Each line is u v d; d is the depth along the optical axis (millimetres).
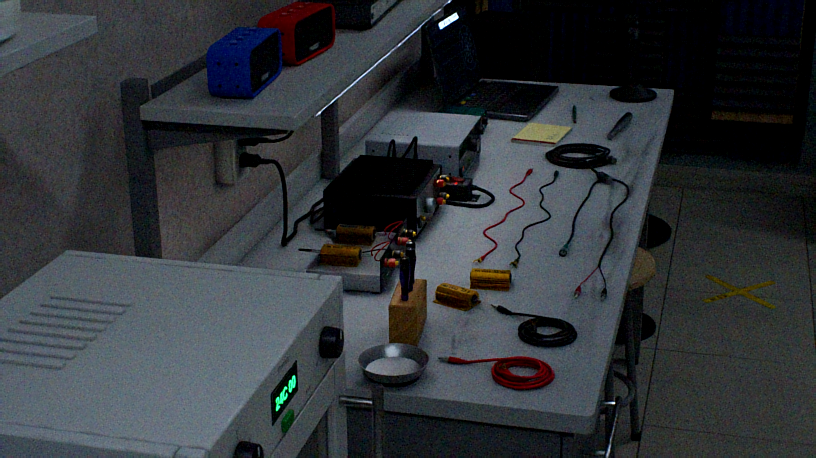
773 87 4714
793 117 4810
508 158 2844
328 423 1228
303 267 2268
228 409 973
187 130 1797
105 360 1051
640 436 3255
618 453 3200
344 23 2215
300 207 2557
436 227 2447
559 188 2653
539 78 3679
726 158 4992
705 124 4943
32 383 1014
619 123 3027
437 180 2484
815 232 4608
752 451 3204
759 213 4795
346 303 2122
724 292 4118
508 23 3560
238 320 1121
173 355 1058
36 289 1188
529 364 1902
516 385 1841
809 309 3991
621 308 2122
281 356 1059
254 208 2379
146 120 1808
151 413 968
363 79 3104
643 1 4149
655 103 3259
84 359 1053
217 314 1133
